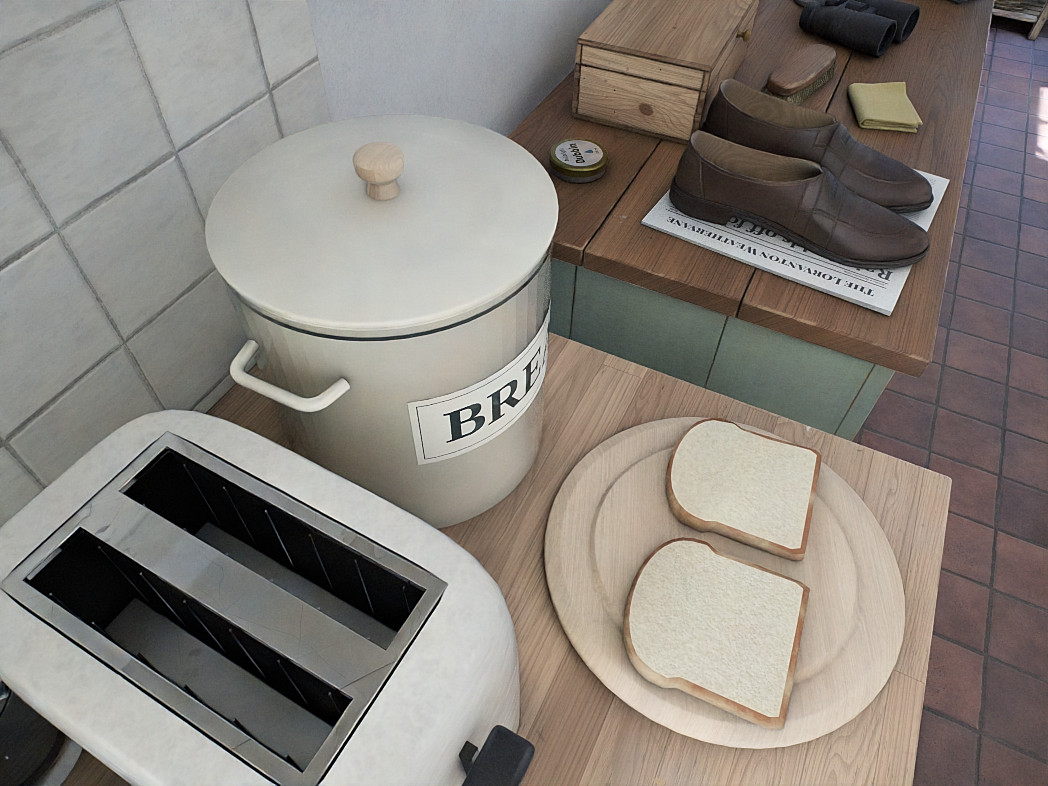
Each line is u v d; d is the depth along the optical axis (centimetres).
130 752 28.8
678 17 96.7
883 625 50.5
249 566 41.6
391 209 44.0
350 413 45.2
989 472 170.8
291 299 39.6
